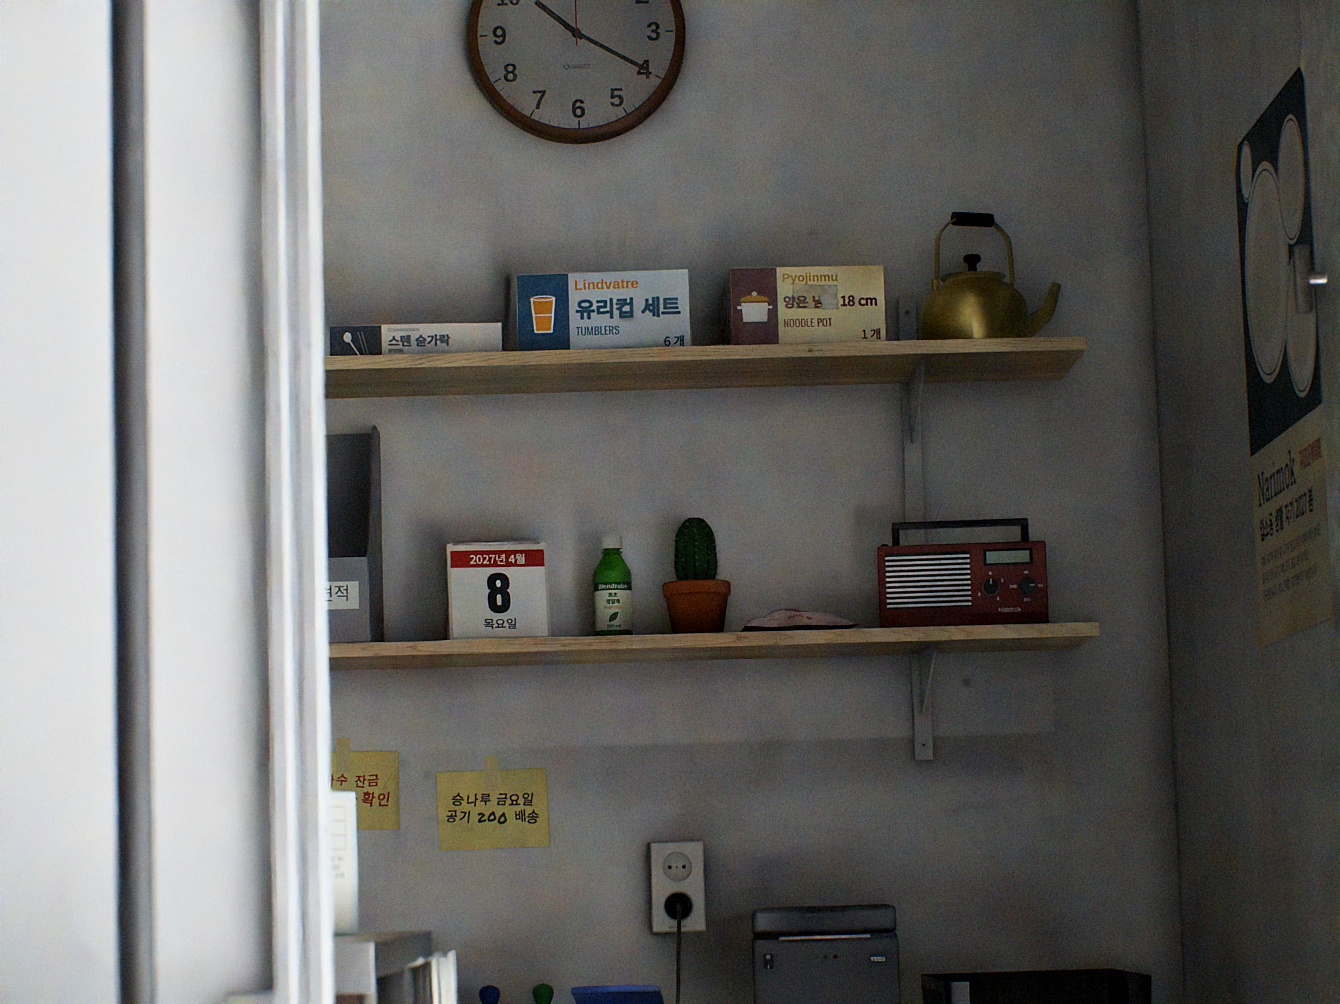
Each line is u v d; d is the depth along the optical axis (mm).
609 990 3942
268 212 1949
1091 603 4438
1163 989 4377
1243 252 3812
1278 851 3704
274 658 1918
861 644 4199
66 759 1943
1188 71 4147
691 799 4400
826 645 4199
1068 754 4413
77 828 1938
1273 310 3646
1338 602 2776
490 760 4402
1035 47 4529
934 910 4386
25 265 1979
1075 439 4464
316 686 1915
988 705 4420
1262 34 3666
